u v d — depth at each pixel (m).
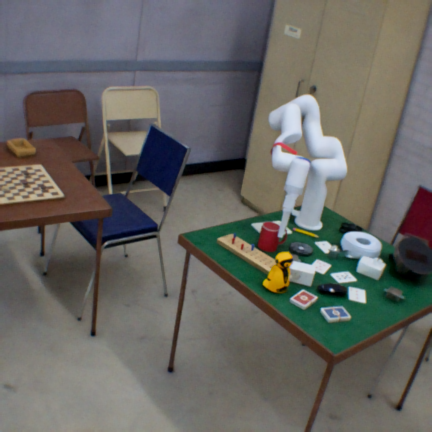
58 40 3.649
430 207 2.892
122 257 3.509
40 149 2.939
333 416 2.570
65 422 2.305
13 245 3.432
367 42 3.253
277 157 2.305
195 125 4.609
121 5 3.780
